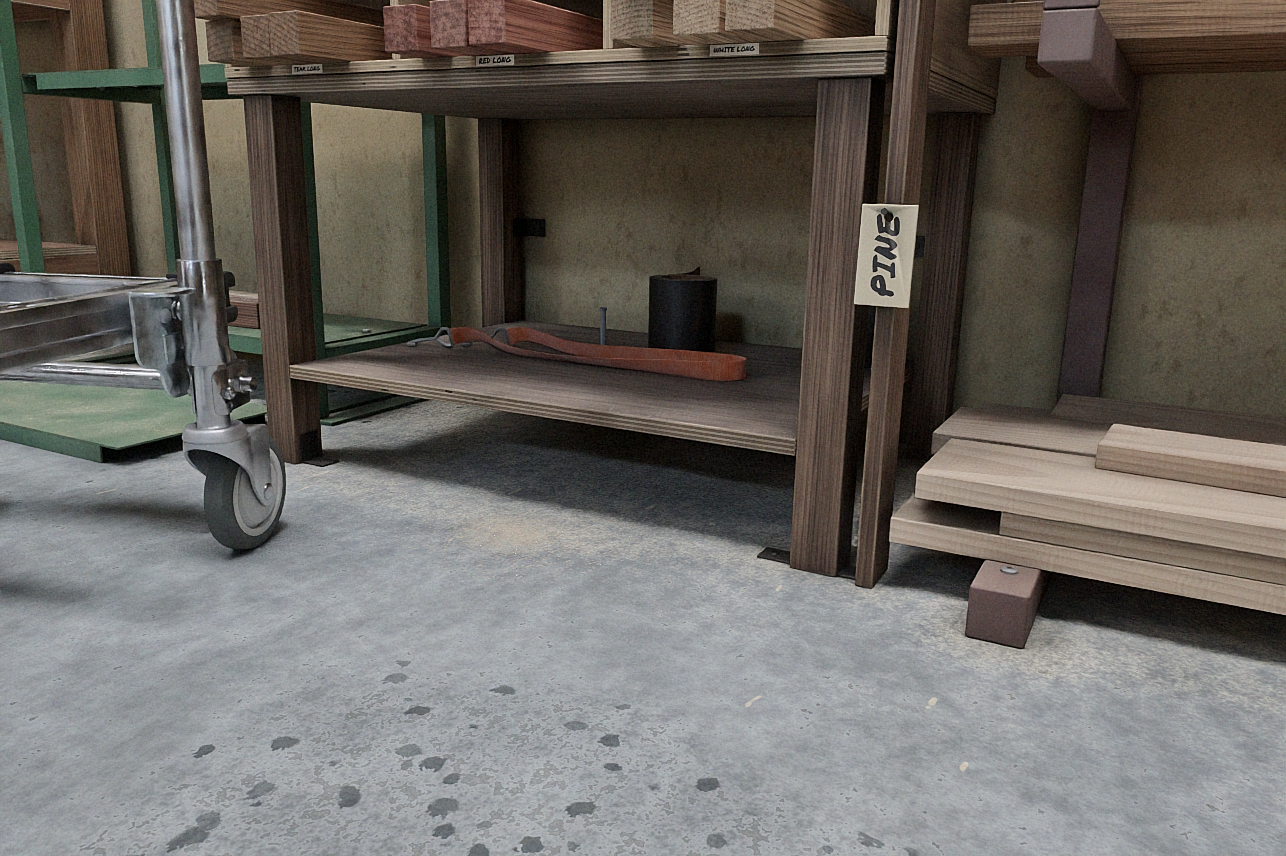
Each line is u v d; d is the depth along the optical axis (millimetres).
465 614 902
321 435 1502
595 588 964
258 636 851
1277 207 1217
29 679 772
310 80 1184
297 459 1351
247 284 2115
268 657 815
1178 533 834
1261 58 1023
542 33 1006
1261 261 1236
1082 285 1288
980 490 906
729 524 1150
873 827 615
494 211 1688
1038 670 819
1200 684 801
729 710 748
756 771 671
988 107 1294
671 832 607
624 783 655
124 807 620
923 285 1371
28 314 787
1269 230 1225
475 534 1102
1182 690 791
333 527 1115
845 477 983
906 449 1474
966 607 938
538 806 629
